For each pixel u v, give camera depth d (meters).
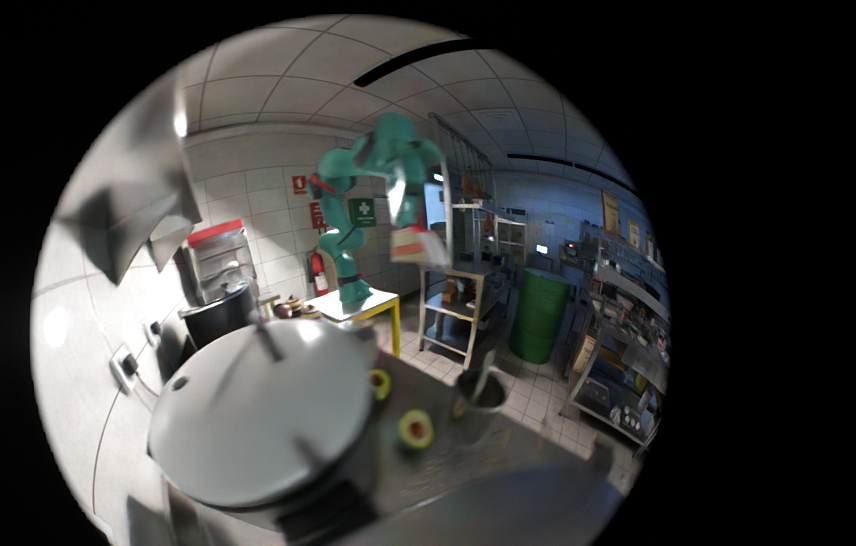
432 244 0.291
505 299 2.903
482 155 1.273
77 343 0.092
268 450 0.132
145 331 0.395
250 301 0.754
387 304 1.052
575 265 1.799
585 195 1.066
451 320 2.091
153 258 0.565
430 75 0.468
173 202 0.291
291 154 1.464
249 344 0.254
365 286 1.100
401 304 3.177
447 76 0.417
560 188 1.529
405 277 3.131
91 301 0.144
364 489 0.246
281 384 0.178
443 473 0.282
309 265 1.989
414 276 3.268
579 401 0.736
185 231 0.636
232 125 0.942
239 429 0.139
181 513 0.159
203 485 0.101
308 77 0.557
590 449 0.487
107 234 0.179
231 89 0.419
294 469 0.125
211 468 0.112
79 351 0.095
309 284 2.182
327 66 0.443
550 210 2.014
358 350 0.255
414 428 0.332
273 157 1.381
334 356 0.229
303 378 0.189
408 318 2.708
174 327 0.703
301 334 0.262
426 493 0.257
